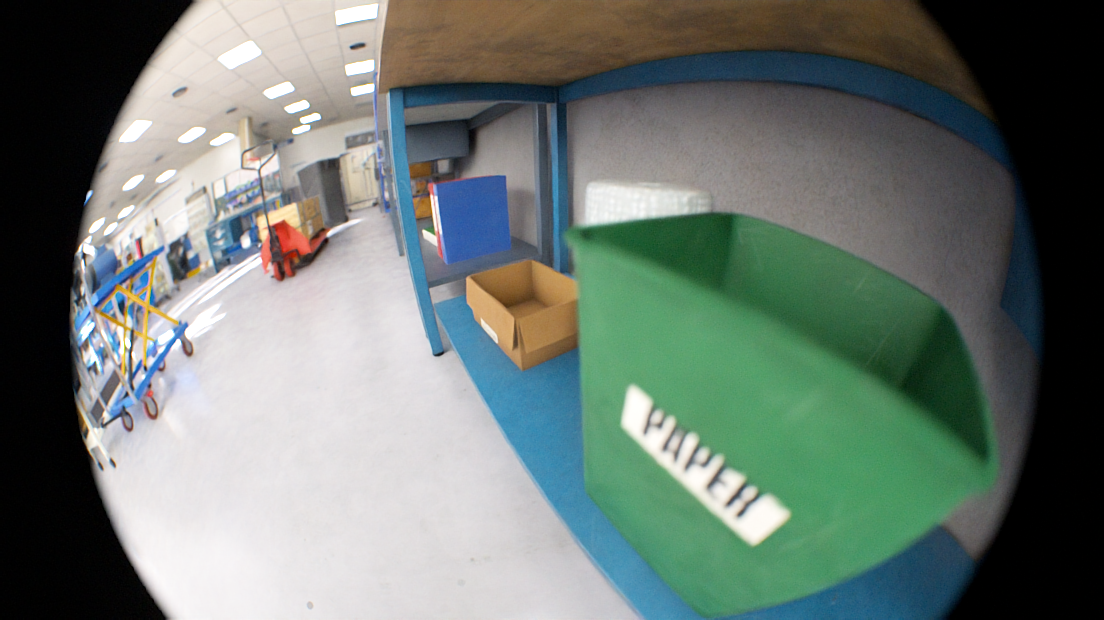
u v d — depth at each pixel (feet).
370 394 2.664
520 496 1.849
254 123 11.421
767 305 1.164
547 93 2.522
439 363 3.122
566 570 1.392
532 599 1.228
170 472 0.988
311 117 17.465
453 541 1.525
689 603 0.747
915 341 0.550
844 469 0.265
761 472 0.413
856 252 1.100
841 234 1.156
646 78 1.684
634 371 0.669
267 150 16.869
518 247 4.207
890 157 0.694
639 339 0.618
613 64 1.748
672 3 0.723
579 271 0.735
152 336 3.644
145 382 1.288
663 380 0.590
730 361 0.430
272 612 0.638
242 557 0.868
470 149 5.770
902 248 0.818
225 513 1.097
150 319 5.213
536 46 1.397
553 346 2.170
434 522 1.628
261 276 6.931
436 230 3.827
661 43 1.220
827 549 0.278
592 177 2.914
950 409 0.215
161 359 1.870
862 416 0.239
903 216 0.755
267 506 1.367
